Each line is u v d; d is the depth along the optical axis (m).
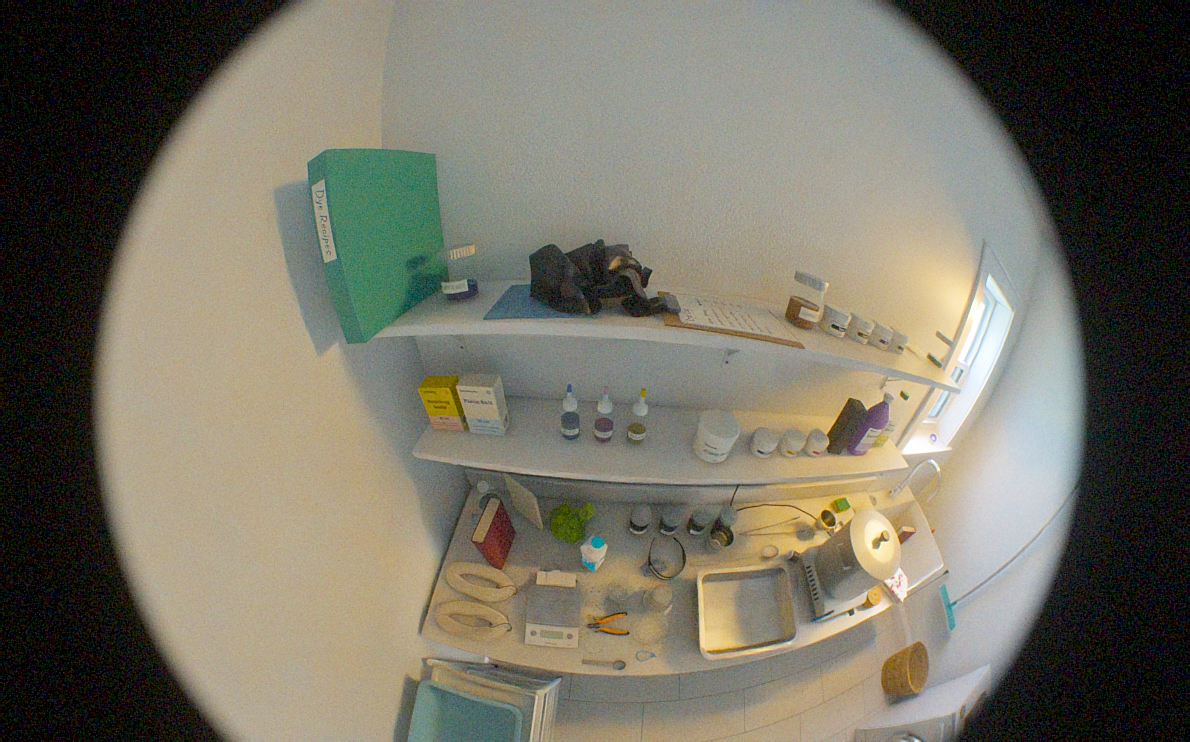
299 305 0.295
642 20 0.186
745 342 0.359
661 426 0.681
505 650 0.585
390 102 0.278
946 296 0.362
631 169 0.409
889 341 0.414
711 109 0.306
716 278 0.524
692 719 0.813
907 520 0.886
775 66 0.198
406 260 0.403
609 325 0.367
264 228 0.175
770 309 0.482
